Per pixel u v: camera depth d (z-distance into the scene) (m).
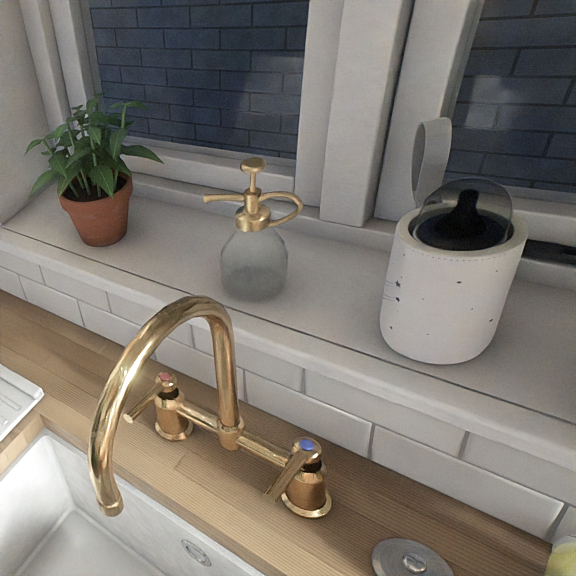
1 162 1.019
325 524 0.737
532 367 0.619
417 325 0.615
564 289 0.675
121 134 0.808
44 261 0.967
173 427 0.851
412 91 0.667
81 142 0.832
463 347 0.613
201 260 0.855
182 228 0.921
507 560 0.675
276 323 0.737
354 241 0.796
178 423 0.845
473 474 0.682
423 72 0.651
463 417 0.603
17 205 1.081
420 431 0.690
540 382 0.606
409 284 0.596
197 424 0.876
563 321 0.648
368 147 0.709
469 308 0.582
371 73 0.660
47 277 1.057
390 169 0.732
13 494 0.975
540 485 0.635
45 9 0.932
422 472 0.730
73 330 1.088
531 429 0.576
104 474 0.557
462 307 0.582
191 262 0.857
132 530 0.968
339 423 0.770
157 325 0.545
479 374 0.625
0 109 0.981
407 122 0.689
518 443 0.582
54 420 0.948
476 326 0.596
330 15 0.674
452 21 0.611
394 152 0.717
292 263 0.803
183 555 0.876
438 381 0.630
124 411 0.925
